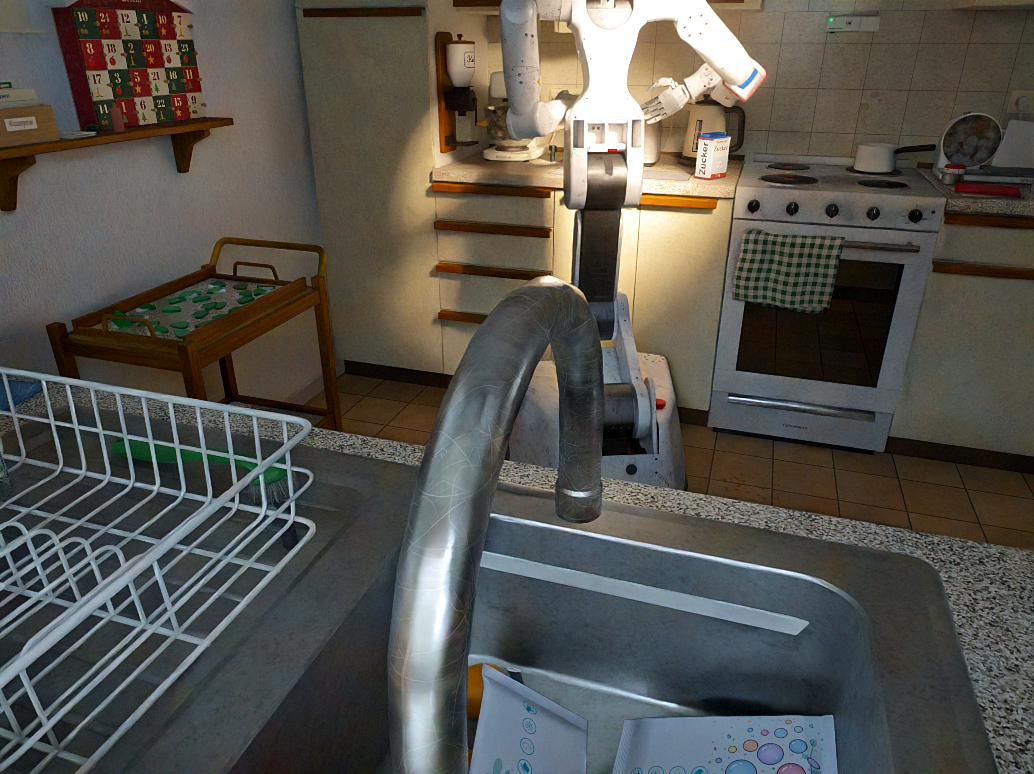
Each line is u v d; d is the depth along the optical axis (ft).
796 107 8.814
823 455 8.439
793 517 2.283
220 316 6.224
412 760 0.675
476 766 1.807
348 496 2.410
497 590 2.374
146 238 6.826
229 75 7.576
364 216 9.129
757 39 8.657
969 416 7.814
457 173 8.450
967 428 7.870
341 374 10.488
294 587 1.977
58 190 5.908
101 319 6.142
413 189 8.775
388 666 0.670
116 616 1.800
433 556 0.644
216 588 1.990
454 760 0.690
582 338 1.021
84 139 5.522
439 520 0.651
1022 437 7.730
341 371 10.501
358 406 9.567
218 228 7.719
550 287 0.860
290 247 7.215
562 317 0.852
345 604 1.917
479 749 1.847
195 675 1.728
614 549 2.183
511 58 6.001
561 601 2.309
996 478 7.996
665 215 7.966
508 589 2.359
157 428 2.790
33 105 5.275
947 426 7.928
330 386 7.479
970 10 7.920
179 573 2.060
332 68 8.483
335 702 1.868
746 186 7.538
